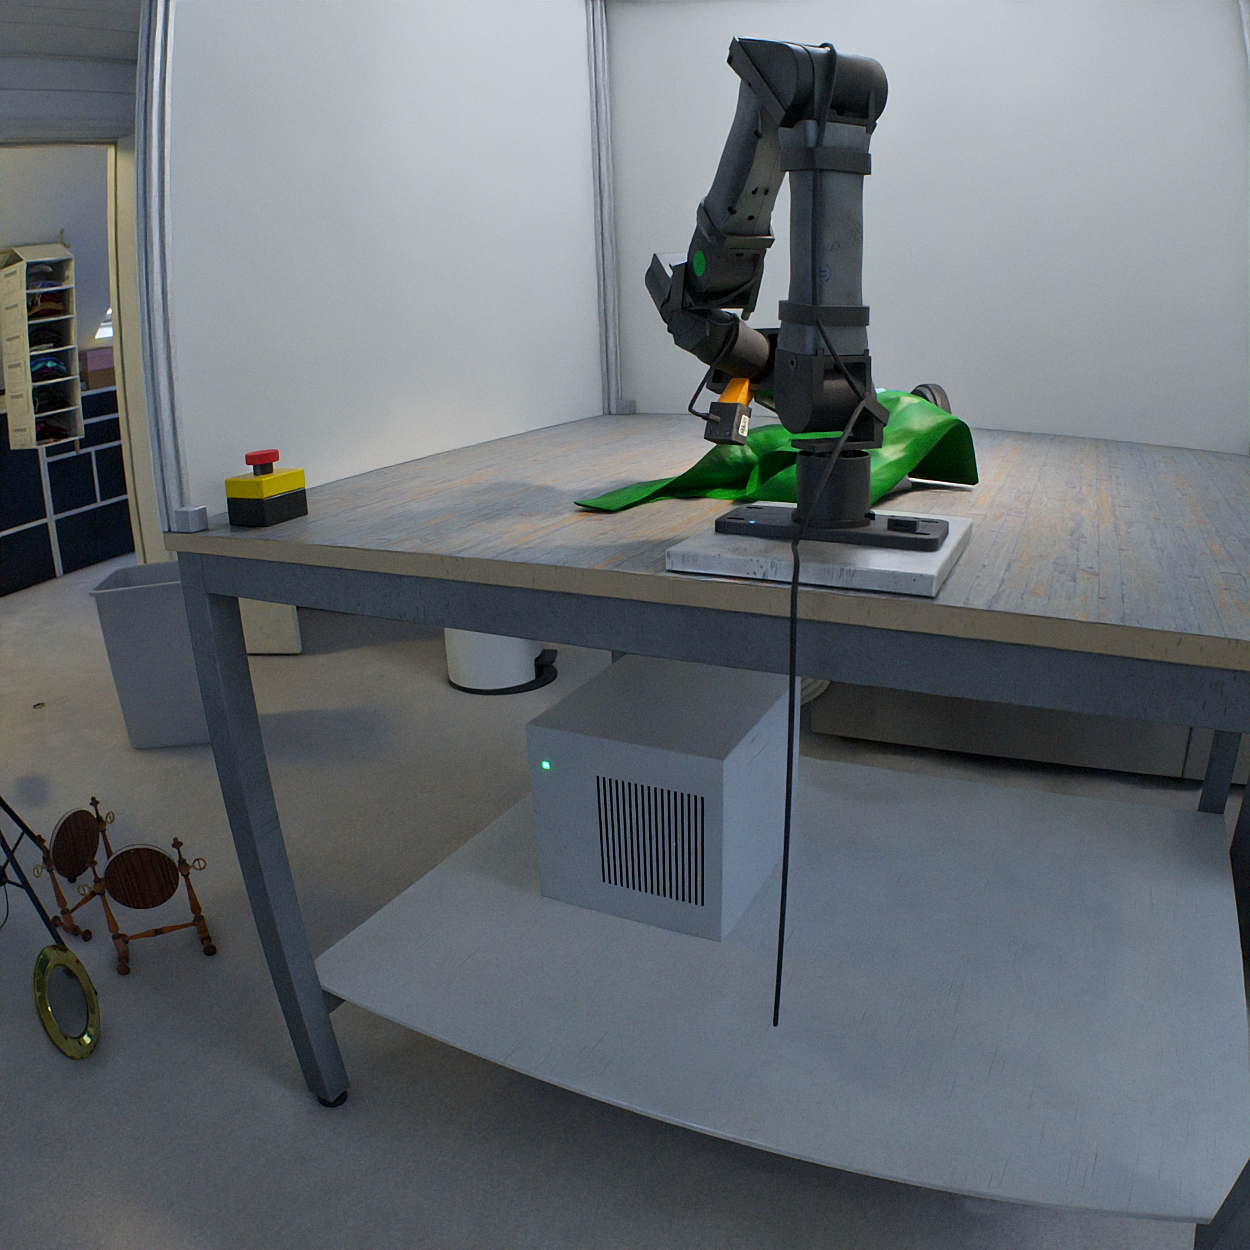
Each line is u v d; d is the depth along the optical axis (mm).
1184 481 1122
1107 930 1260
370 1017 1516
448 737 2640
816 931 1352
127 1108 1234
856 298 720
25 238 3736
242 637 1091
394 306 1340
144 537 3247
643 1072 1088
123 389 3127
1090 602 635
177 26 882
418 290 1382
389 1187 1144
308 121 1114
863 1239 1025
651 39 1659
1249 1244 647
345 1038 1459
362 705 2878
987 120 1432
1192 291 1357
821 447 742
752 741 1345
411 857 2035
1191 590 653
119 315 3045
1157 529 852
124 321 2996
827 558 704
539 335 1693
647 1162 1199
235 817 1138
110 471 4995
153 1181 1094
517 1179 1170
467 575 829
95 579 4638
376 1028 1488
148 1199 1057
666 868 1347
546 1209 1115
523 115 1545
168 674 2523
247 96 1011
